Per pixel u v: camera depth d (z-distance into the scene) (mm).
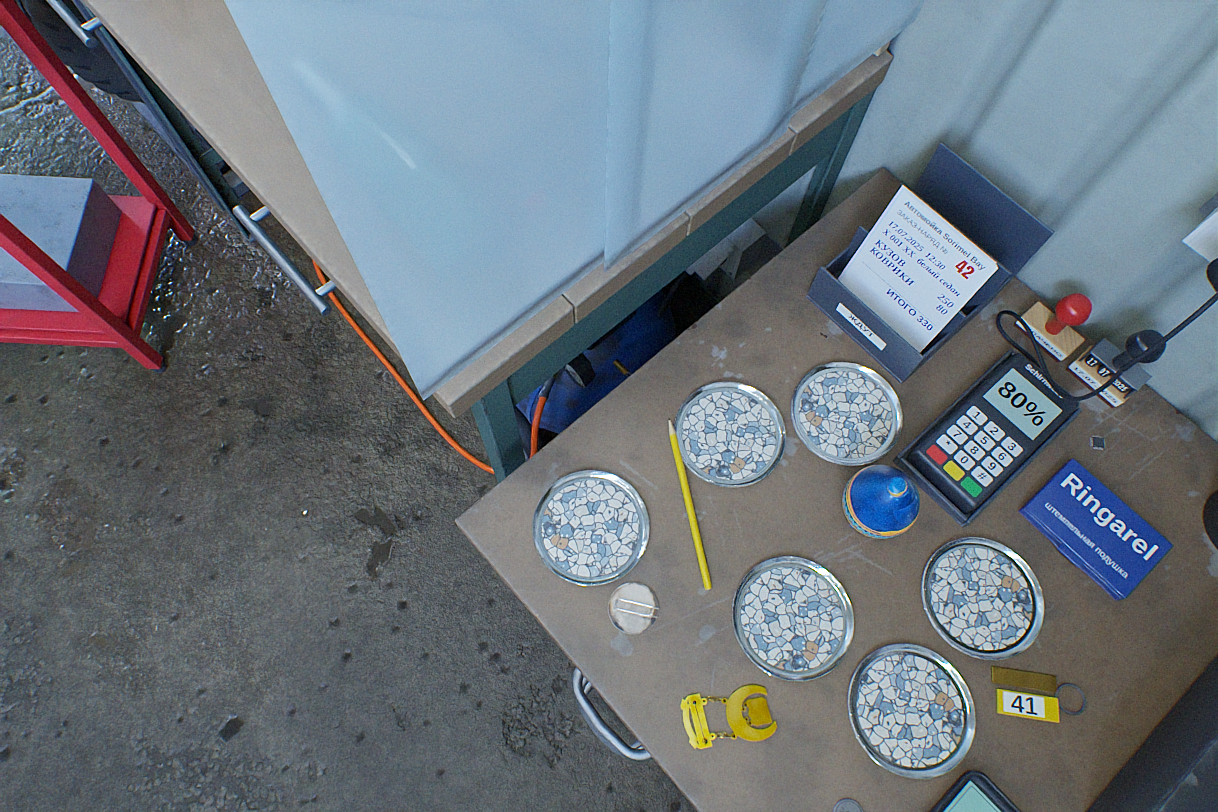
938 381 861
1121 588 776
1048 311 869
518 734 1438
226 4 851
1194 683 755
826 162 1019
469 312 735
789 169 895
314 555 1538
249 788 1402
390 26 845
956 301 785
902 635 772
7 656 1470
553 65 832
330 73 757
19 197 1500
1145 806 658
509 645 1488
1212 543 807
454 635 1493
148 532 1548
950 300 789
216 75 820
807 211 1111
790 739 739
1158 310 805
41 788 1399
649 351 1333
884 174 950
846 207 933
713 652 763
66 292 1361
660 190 783
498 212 704
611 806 1401
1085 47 695
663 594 781
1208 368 801
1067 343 857
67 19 938
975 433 805
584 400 1307
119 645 1479
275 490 1580
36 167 1820
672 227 769
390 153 705
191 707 1445
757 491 817
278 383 1656
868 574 791
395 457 1606
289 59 828
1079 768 735
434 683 1464
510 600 1516
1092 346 856
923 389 858
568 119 747
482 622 1501
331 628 1494
